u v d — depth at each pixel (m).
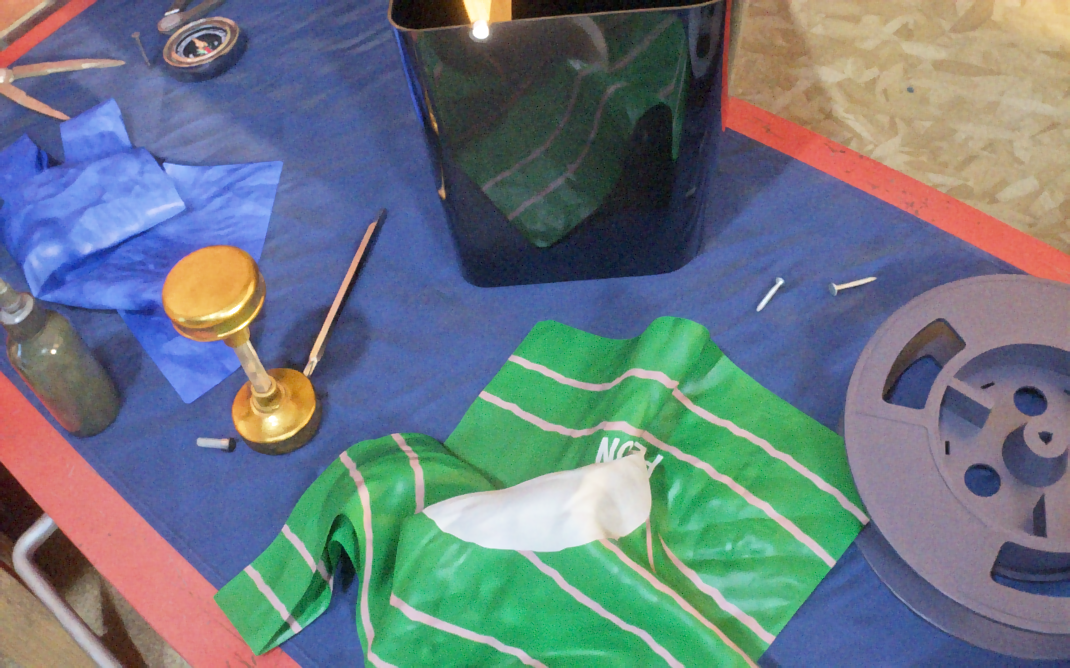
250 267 0.552
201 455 0.653
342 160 0.805
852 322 0.663
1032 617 0.488
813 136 0.770
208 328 0.539
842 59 0.821
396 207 0.767
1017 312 0.603
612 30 0.528
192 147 0.837
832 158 0.755
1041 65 0.690
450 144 0.595
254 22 0.938
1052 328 0.593
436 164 0.615
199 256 0.562
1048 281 0.614
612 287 0.700
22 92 0.912
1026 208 0.790
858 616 0.544
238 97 0.871
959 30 0.721
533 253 0.679
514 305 0.700
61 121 0.884
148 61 0.907
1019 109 0.731
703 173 0.631
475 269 0.693
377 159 0.801
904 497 0.539
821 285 0.683
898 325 0.606
